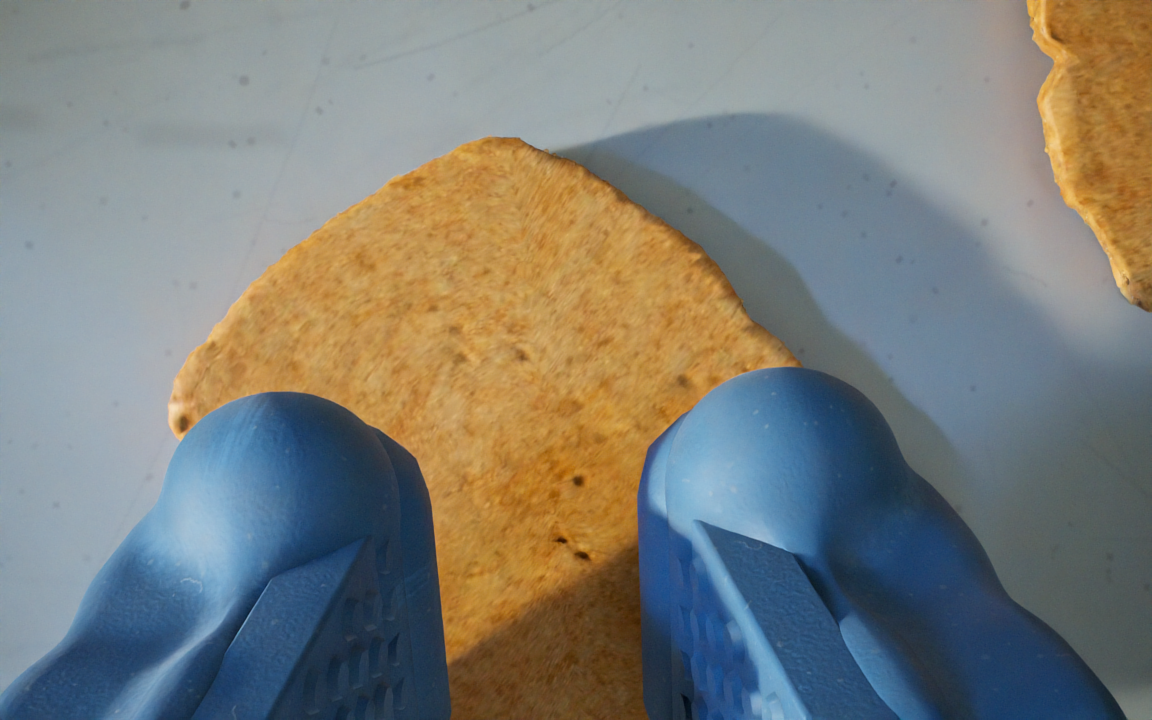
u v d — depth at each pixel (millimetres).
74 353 149
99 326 149
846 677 101
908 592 113
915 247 159
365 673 116
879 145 158
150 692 103
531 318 148
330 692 110
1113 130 154
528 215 148
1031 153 160
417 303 147
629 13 155
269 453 116
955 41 159
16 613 149
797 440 116
